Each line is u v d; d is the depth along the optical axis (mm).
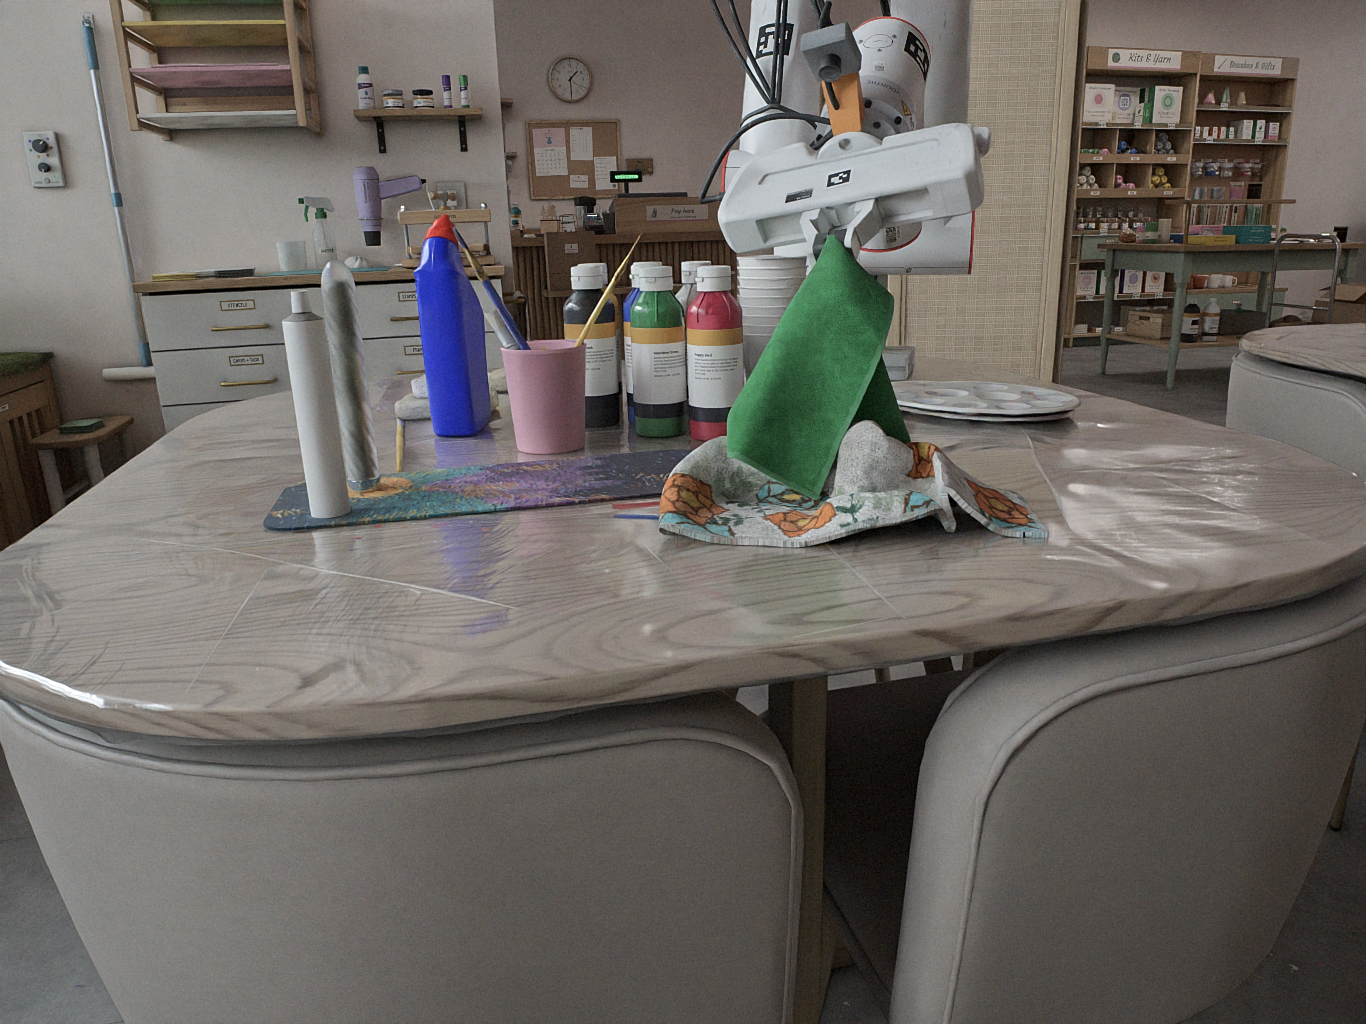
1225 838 557
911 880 567
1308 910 1284
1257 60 6791
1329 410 1312
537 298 4379
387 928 457
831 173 696
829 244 647
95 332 2695
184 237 2680
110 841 463
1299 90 7220
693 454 665
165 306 2338
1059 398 972
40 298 2635
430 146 2765
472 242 2871
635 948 499
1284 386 1390
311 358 638
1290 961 1196
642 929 495
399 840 440
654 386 892
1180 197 6967
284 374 2452
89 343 2699
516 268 4318
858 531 590
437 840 444
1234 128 7085
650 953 503
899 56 752
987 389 1049
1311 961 1193
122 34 2253
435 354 901
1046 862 522
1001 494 660
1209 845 555
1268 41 7038
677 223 4404
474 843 449
